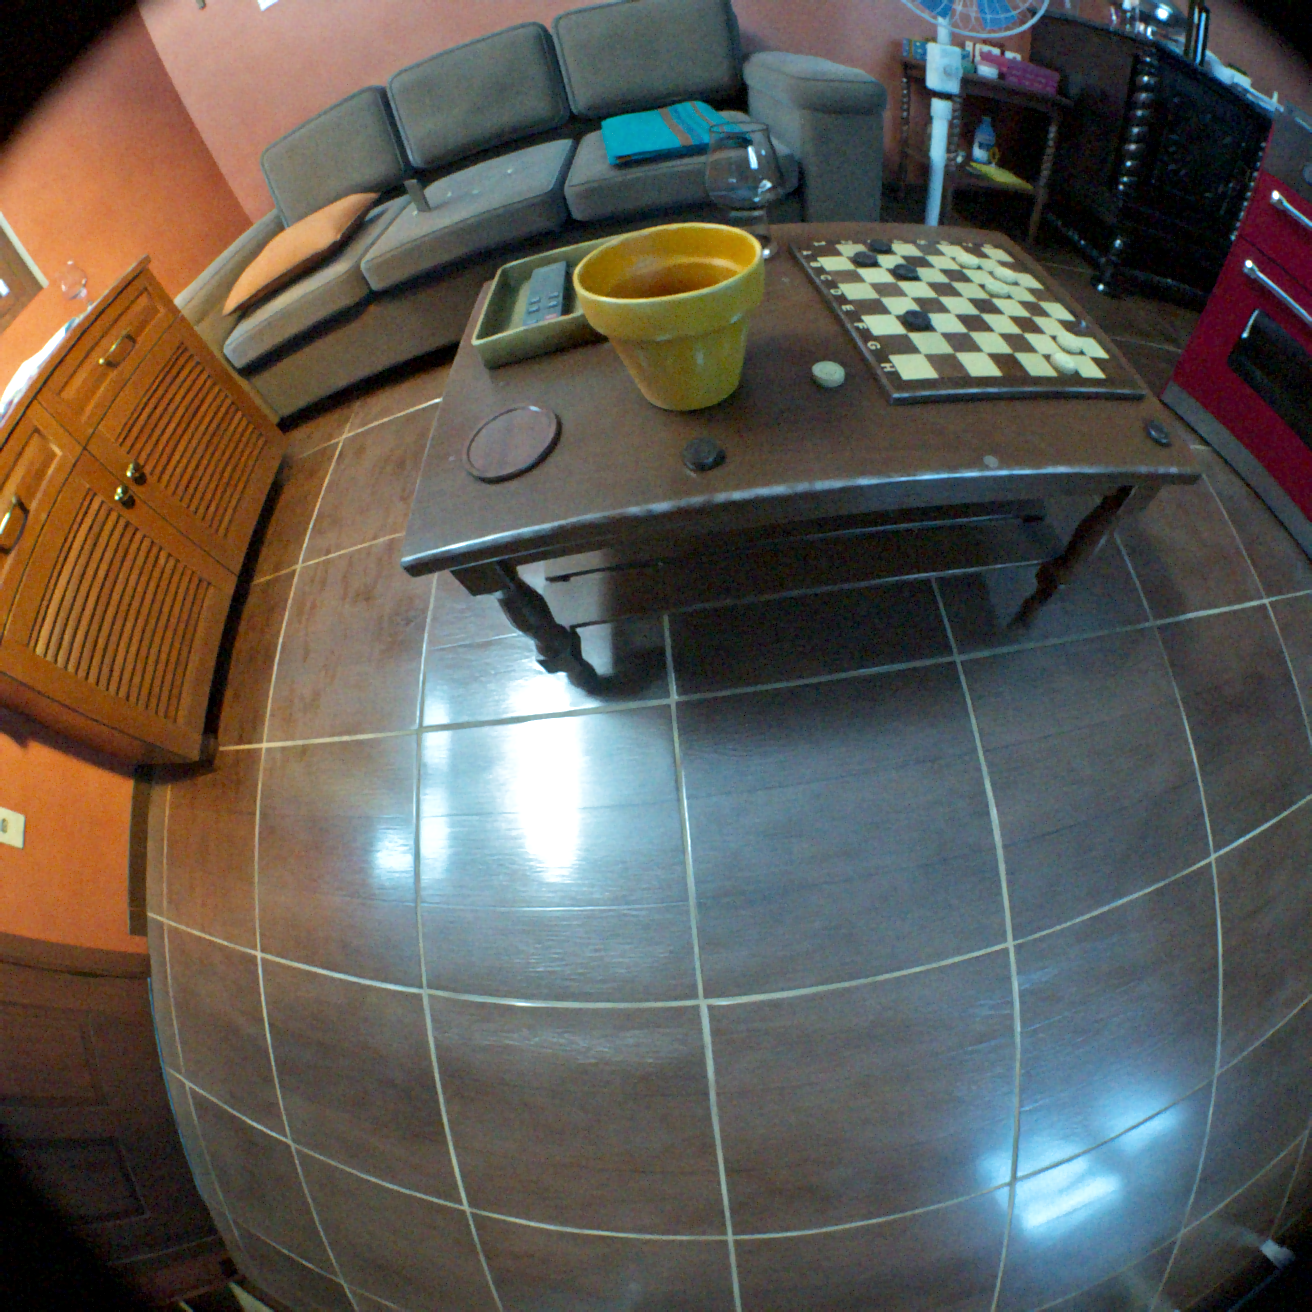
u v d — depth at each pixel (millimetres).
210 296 790
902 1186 443
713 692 776
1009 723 693
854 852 662
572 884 692
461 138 924
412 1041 609
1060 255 1207
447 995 640
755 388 432
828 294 467
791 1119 521
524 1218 468
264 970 665
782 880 661
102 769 705
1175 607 710
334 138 790
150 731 645
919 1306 308
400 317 1022
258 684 909
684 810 716
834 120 670
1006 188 1020
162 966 667
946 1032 540
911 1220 409
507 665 837
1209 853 542
